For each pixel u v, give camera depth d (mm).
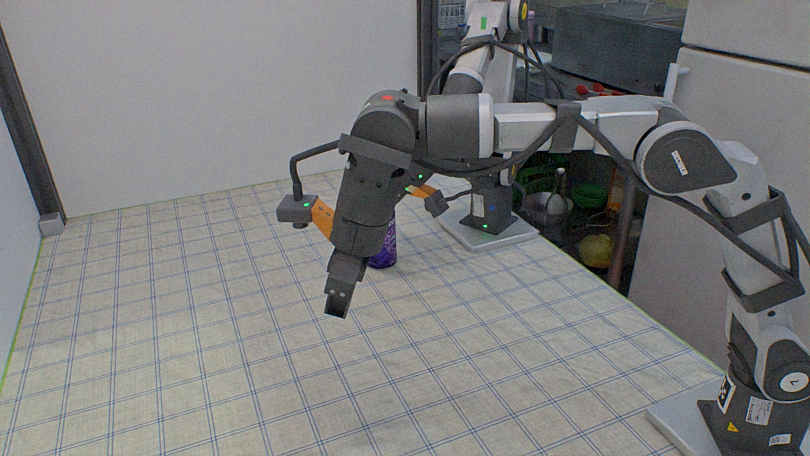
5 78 1046
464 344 836
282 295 958
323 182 1378
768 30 1186
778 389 568
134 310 929
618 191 2276
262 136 1330
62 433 702
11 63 1059
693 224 1472
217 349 838
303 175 1415
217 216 1227
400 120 479
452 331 863
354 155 499
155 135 1234
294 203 565
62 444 687
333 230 562
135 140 1222
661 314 1645
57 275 1029
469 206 1243
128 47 1139
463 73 847
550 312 899
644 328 859
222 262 1057
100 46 1119
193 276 1017
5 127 1070
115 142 1208
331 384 769
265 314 912
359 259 556
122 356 828
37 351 842
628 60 1702
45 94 1117
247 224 1191
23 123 1089
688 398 708
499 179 1064
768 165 1251
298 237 1136
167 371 798
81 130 1171
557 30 1963
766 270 527
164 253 1091
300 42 1270
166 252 1095
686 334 1574
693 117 1402
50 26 1071
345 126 1402
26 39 1065
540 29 2492
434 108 491
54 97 1125
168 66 1184
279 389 763
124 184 1253
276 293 963
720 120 1336
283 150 1365
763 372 561
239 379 781
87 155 1197
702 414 683
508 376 775
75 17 1081
